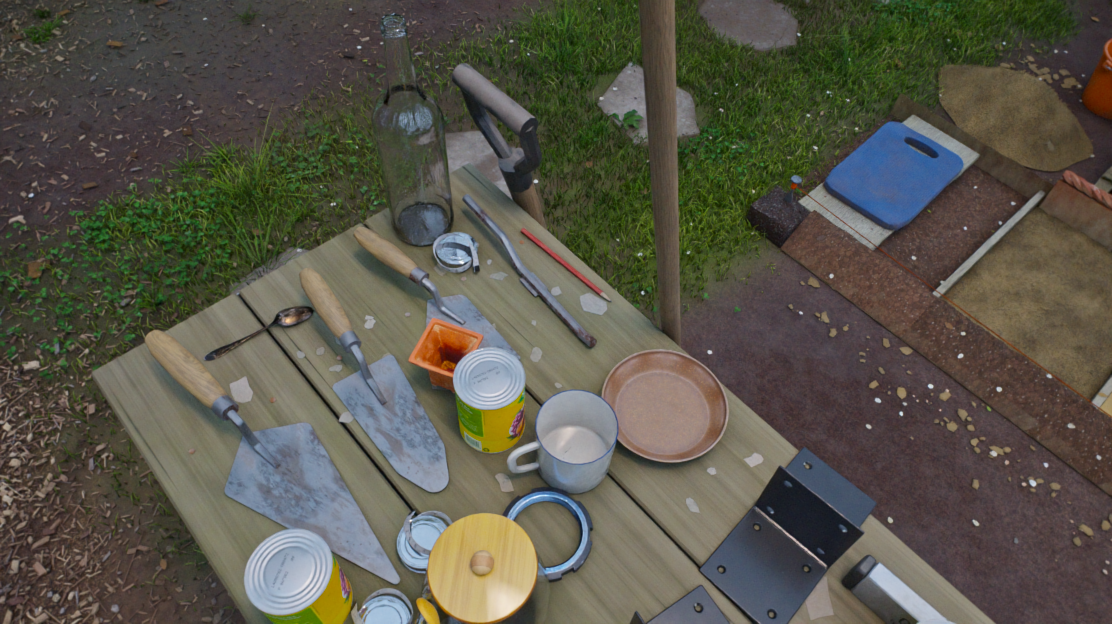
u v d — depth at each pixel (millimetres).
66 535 1570
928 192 2154
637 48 2600
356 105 2367
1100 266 2089
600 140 2346
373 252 955
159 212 2048
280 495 817
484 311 975
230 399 820
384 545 794
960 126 2442
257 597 661
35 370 1791
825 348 1924
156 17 2600
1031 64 2673
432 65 2519
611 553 800
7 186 2118
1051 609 1569
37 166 2166
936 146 2271
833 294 2028
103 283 1942
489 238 1047
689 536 815
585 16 2722
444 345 893
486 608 629
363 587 768
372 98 2409
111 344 1839
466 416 808
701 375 915
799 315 1982
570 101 2445
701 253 2096
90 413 1720
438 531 787
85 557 1532
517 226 1063
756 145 2364
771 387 1849
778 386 1852
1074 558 1635
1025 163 2355
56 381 1777
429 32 2623
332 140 2290
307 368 914
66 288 1928
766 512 824
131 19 2585
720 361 1887
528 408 896
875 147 2257
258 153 2243
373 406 885
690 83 2505
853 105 2477
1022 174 2245
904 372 1893
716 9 2768
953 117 2471
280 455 844
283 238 2059
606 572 788
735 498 842
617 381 909
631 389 913
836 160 2327
